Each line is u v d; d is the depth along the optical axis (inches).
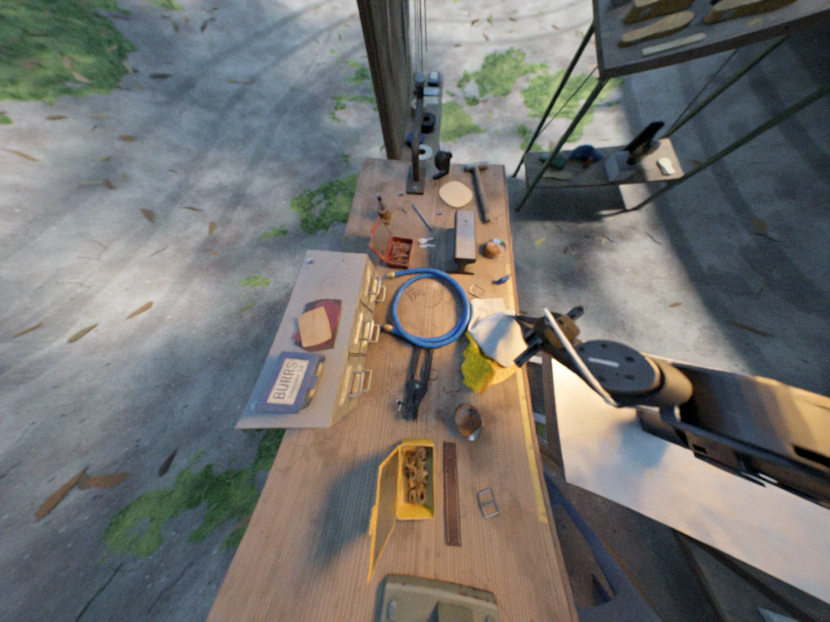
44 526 42.02
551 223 65.67
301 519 15.30
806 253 60.02
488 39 102.29
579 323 53.29
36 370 50.15
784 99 79.03
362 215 25.73
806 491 13.62
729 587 33.33
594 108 84.78
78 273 57.91
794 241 61.30
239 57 93.52
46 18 89.54
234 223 64.89
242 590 14.55
